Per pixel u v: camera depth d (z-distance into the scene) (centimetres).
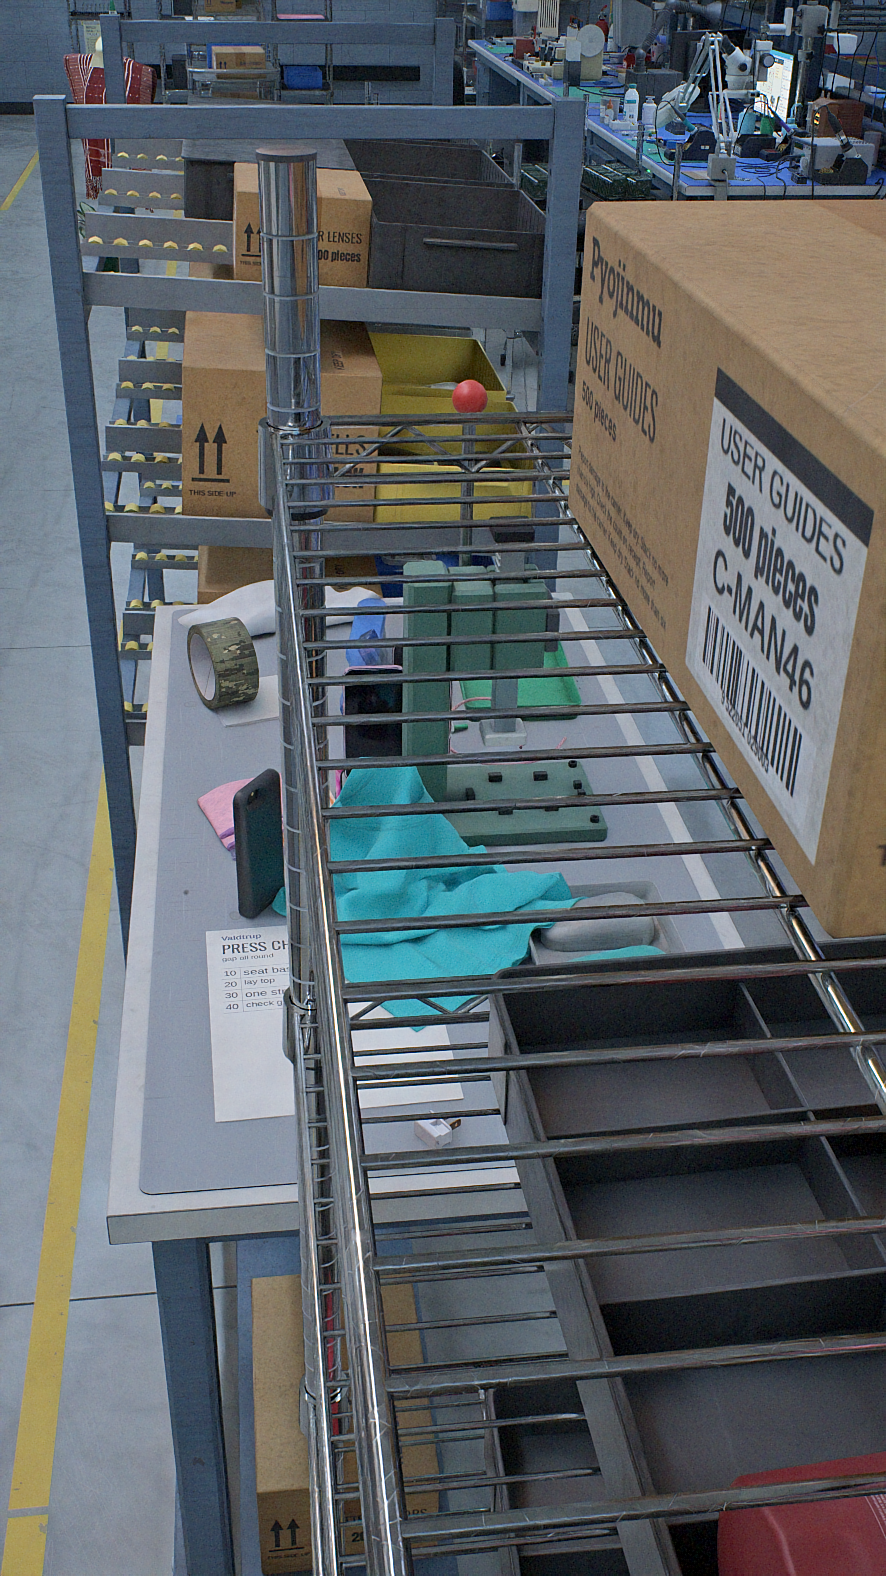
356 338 251.1
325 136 210.0
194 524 238.9
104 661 244.3
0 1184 244.9
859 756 35.0
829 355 38.8
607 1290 69.8
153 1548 192.3
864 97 641.8
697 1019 85.3
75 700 387.7
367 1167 31.0
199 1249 130.0
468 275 228.1
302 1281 100.9
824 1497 24.9
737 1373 66.1
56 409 595.5
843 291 44.9
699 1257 71.6
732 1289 65.6
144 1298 225.9
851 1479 25.0
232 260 251.2
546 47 847.6
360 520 244.3
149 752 188.1
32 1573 189.1
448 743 186.2
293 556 58.5
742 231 52.4
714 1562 57.7
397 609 54.4
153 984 148.6
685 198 558.4
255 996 147.1
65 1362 215.9
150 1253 233.2
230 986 148.3
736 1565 51.7
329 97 1324.6
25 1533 193.6
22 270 799.4
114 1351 217.7
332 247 230.0
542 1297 227.4
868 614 33.9
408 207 258.2
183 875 164.8
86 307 223.0
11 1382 212.9
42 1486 199.3
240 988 148.1
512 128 212.4
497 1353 218.6
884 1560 48.4
